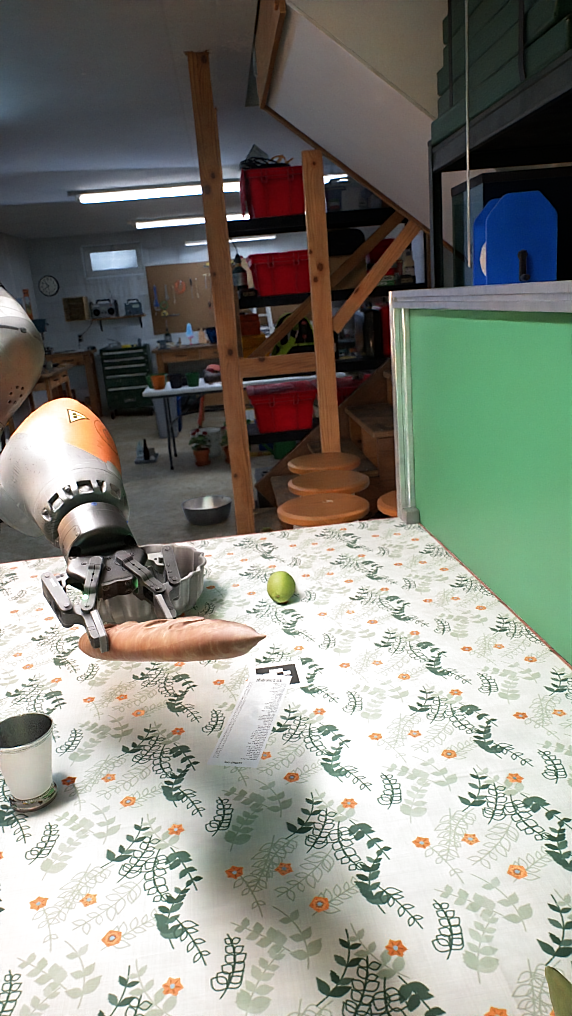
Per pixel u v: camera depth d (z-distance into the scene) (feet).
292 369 11.410
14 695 4.023
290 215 14.078
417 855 2.651
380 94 7.398
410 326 5.939
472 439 4.859
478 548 4.979
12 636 4.770
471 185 6.296
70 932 2.452
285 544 6.067
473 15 5.759
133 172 18.759
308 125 9.936
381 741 3.332
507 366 4.185
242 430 11.610
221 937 2.381
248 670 4.071
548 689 3.629
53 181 19.038
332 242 14.330
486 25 5.421
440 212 7.085
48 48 9.506
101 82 11.118
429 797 2.943
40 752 3.012
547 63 4.462
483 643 4.141
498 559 4.648
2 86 10.894
